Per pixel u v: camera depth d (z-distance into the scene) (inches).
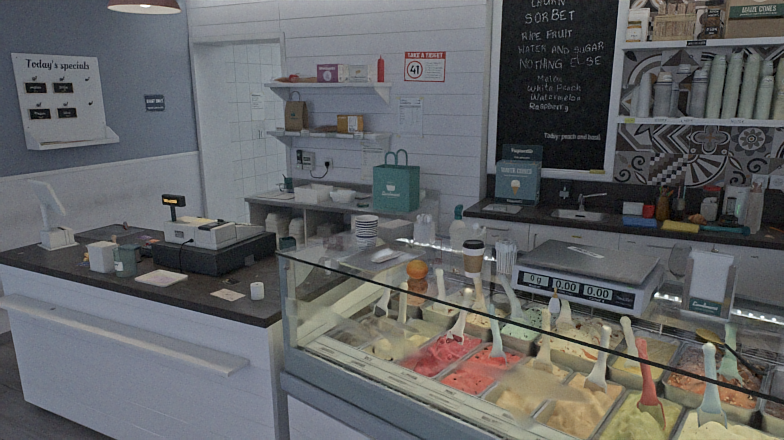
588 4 138.34
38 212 152.13
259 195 168.60
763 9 116.41
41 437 107.82
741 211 126.64
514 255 63.63
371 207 151.95
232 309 79.96
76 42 156.94
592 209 144.91
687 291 52.28
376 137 155.72
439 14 150.14
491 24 150.10
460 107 153.30
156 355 83.73
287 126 172.59
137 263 101.26
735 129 130.27
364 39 162.14
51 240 109.95
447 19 149.43
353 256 69.92
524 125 152.42
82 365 102.47
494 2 148.12
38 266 100.11
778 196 128.70
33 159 149.62
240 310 79.59
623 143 142.19
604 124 142.90
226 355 82.21
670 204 139.65
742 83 127.62
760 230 123.04
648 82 129.48
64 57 153.68
